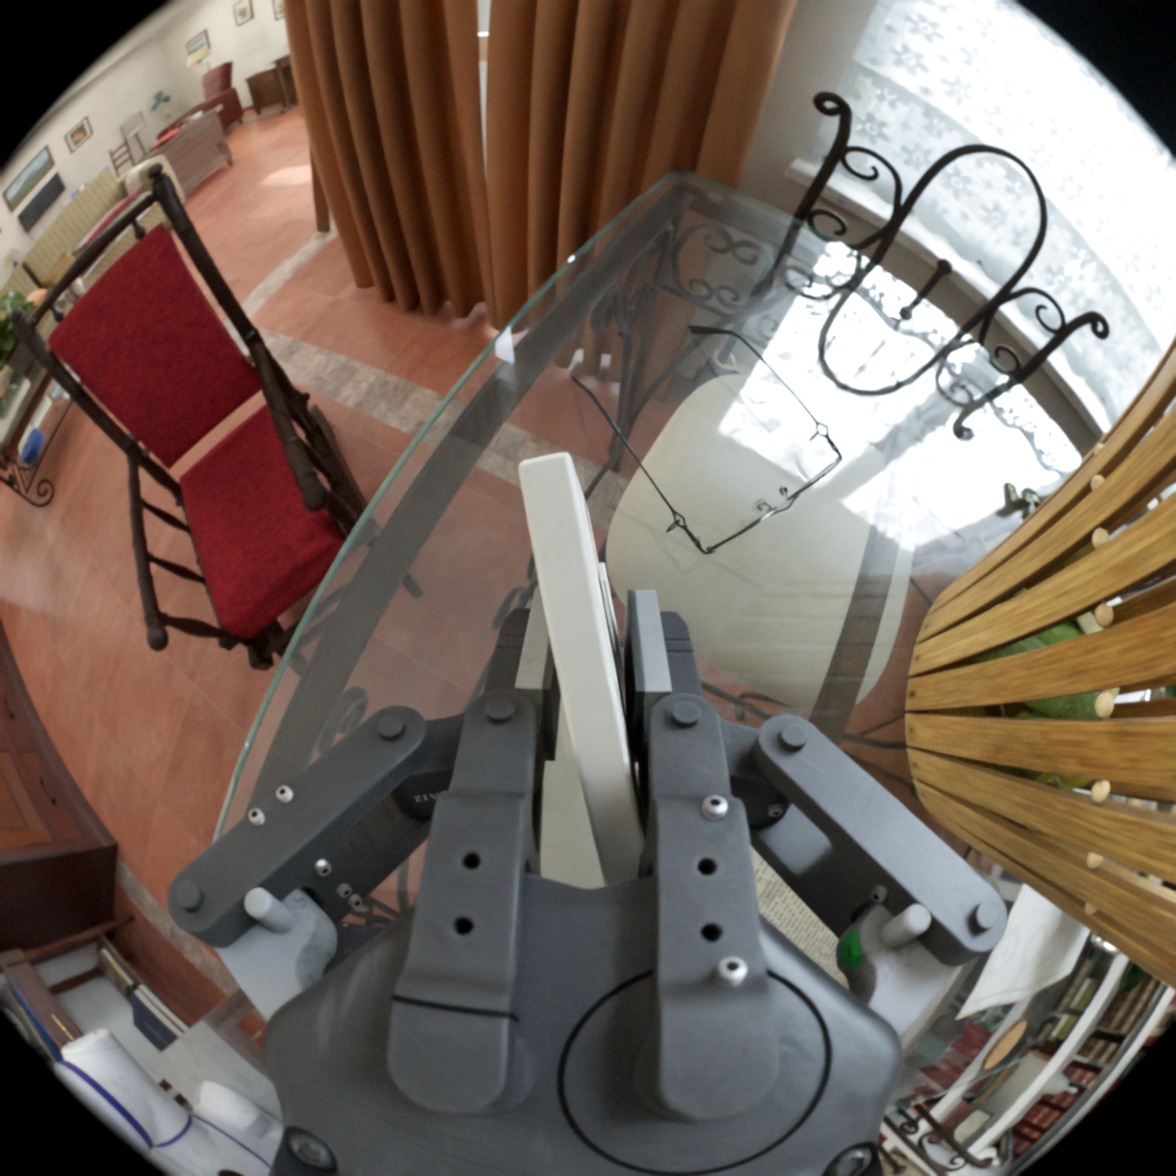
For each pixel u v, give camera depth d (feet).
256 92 4.860
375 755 0.223
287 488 2.202
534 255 2.652
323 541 2.191
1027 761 0.442
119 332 1.177
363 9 0.659
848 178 1.483
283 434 1.766
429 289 3.449
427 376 3.713
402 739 0.234
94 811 2.388
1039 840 0.399
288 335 3.739
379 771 0.214
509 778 0.218
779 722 0.248
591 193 2.156
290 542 2.142
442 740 0.255
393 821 0.253
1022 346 1.584
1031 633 0.492
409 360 3.741
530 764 0.226
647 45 0.967
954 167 1.043
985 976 0.712
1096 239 0.774
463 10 0.849
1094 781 0.621
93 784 2.476
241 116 5.542
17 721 1.966
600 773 0.242
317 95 1.458
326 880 0.186
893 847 0.171
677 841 0.173
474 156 2.021
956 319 1.938
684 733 0.244
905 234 1.539
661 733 0.244
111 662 2.826
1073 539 0.414
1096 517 0.359
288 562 2.145
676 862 0.165
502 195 2.286
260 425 2.271
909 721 0.865
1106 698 0.291
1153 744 0.187
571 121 1.527
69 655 2.726
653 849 0.185
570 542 0.240
